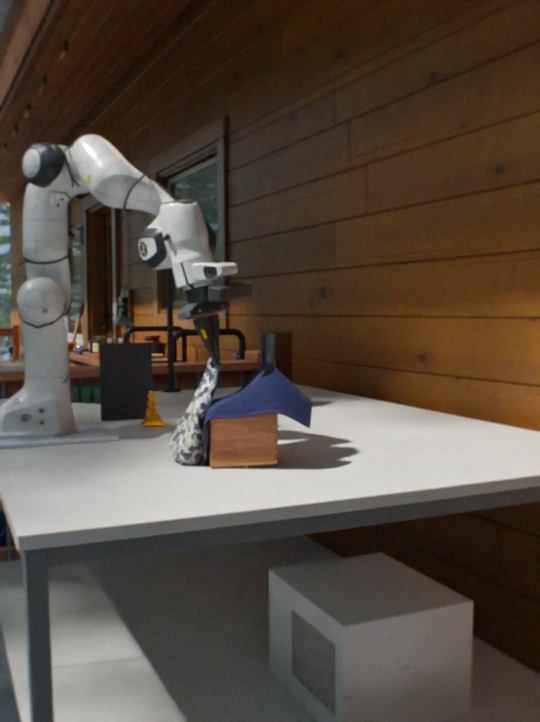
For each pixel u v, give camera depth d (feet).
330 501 4.178
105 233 23.027
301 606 5.749
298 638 5.814
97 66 16.588
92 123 22.218
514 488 4.675
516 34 6.909
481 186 7.427
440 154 7.975
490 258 7.353
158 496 4.293
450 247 7.888
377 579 6.047
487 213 7.366
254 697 5.921
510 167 7.058
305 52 10.521
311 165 10.487
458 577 7.923
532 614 6.967
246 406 4.966
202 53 14.069
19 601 7.926
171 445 5.391
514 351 7.102
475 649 6.708
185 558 9.330
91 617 7.514
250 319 12.497
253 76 12.085
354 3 9.352
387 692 5.310
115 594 8.137
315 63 10.281
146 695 5.958
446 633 5.481
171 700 5.879
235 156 12.836
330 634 5.323
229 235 13.177
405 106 8.493
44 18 12.034
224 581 8.523
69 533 3.638
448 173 7.871
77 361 16.915
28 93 16.504
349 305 9.721
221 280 13.394
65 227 6.266
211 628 7.247
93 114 22.078
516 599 7.154
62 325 6.200
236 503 4.126
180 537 3.890
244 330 12.730
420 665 5.407
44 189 6.136
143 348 7.323
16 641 6.945
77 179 5.995
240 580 8.552
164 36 16.038
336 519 4.236
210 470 4.983
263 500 4.187
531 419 6.931
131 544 3.792
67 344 6.335
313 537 10.776
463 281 7.724
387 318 8.967
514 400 7.122
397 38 8.572
